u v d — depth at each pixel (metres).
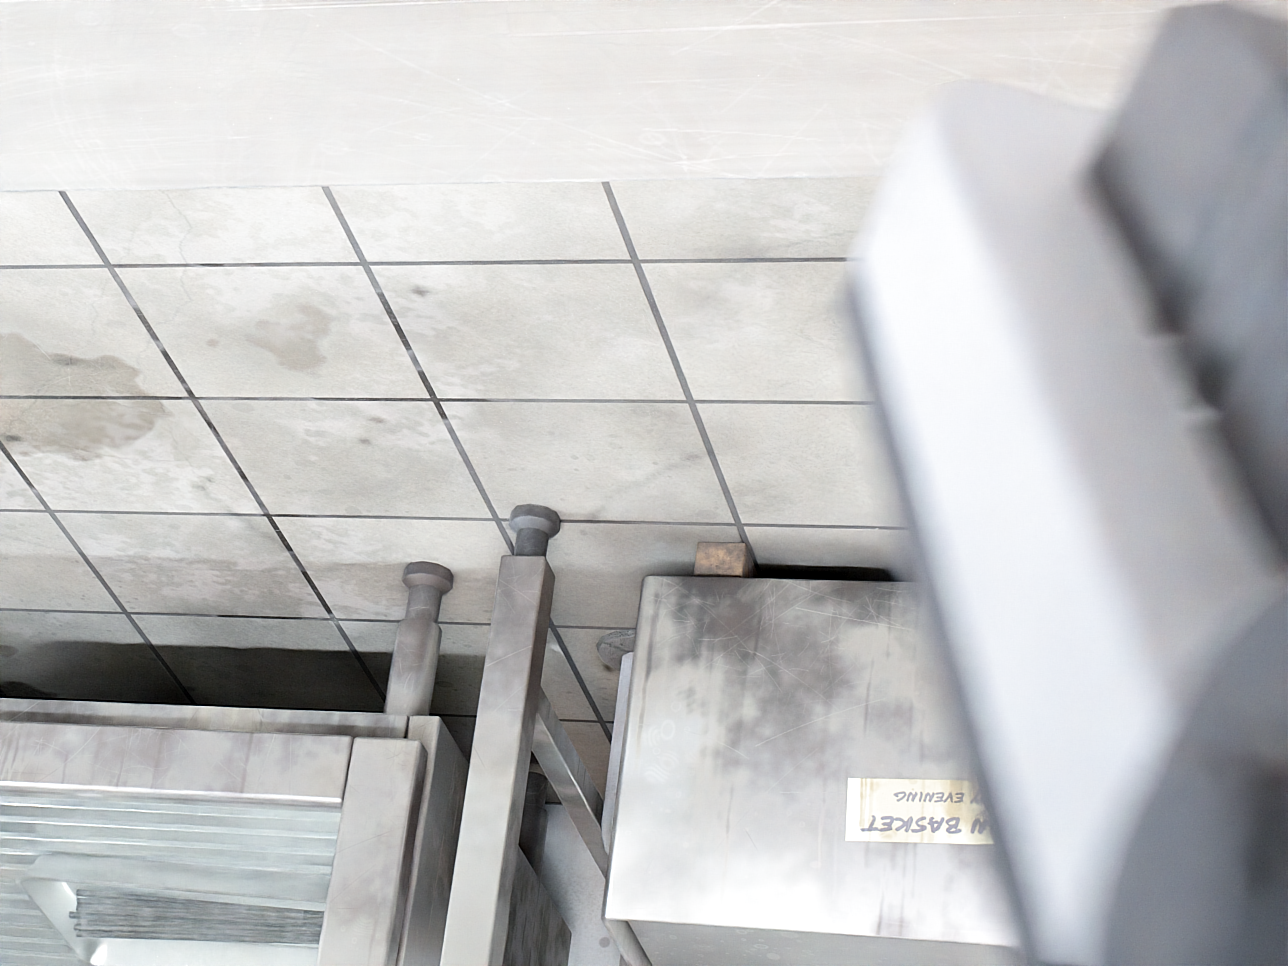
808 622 2.543
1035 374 0.072
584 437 2.504
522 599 2.573
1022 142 0.088
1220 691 0.054
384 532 2.710
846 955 2.493
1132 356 0.075
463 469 2.586
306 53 0.633
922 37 0.594
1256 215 0.074
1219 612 0.064
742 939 2.504
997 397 0.074
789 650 2.535
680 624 2.575
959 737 0.069
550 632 2.822
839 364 2.340
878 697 2.492
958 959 2.457
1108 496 0.067
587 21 0.607
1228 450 0.071
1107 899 0.052
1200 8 0.082
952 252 0.082
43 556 2.872
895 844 2.425
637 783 2.513
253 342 2.466
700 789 2.495
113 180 0.687
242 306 2.421
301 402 2.536
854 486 2.495
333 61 0.634
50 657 3.068
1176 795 0.051
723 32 0.603
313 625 2.898
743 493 2.537
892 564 2.596
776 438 2.451
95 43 0.643
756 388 2.391
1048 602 0.067
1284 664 0.052
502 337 2.392
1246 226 0.074
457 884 2.459
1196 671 0.056
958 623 0.072
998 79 0.601
